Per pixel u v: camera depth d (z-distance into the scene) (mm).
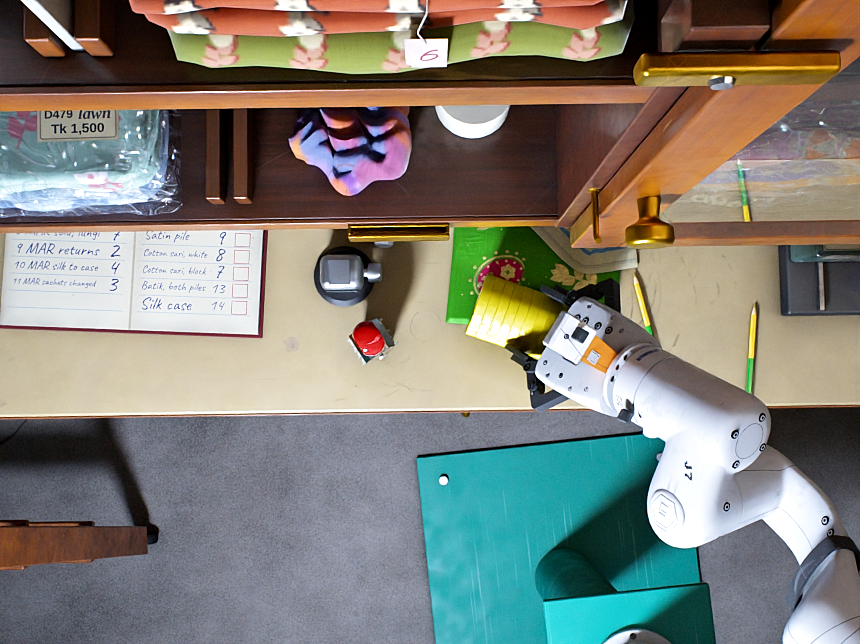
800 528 871
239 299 1111
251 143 774
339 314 1123
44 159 710
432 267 1127
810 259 1072
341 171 757
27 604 1914
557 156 776
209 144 759
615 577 1908
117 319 1110
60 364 1118
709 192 749
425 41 397
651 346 916
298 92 440
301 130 741
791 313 1095
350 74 438
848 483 1934
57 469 1932
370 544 1923
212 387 1116
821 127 630
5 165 711
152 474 1932
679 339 1122
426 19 395
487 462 1923
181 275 1112
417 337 1121
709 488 828
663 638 1237
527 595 1905
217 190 756
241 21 391
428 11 382
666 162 501
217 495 1929
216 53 416
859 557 817
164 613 1913
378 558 1922
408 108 776
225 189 776
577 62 439
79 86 438
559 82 438
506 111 753
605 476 1922
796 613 777
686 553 1912
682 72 329
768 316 1124
